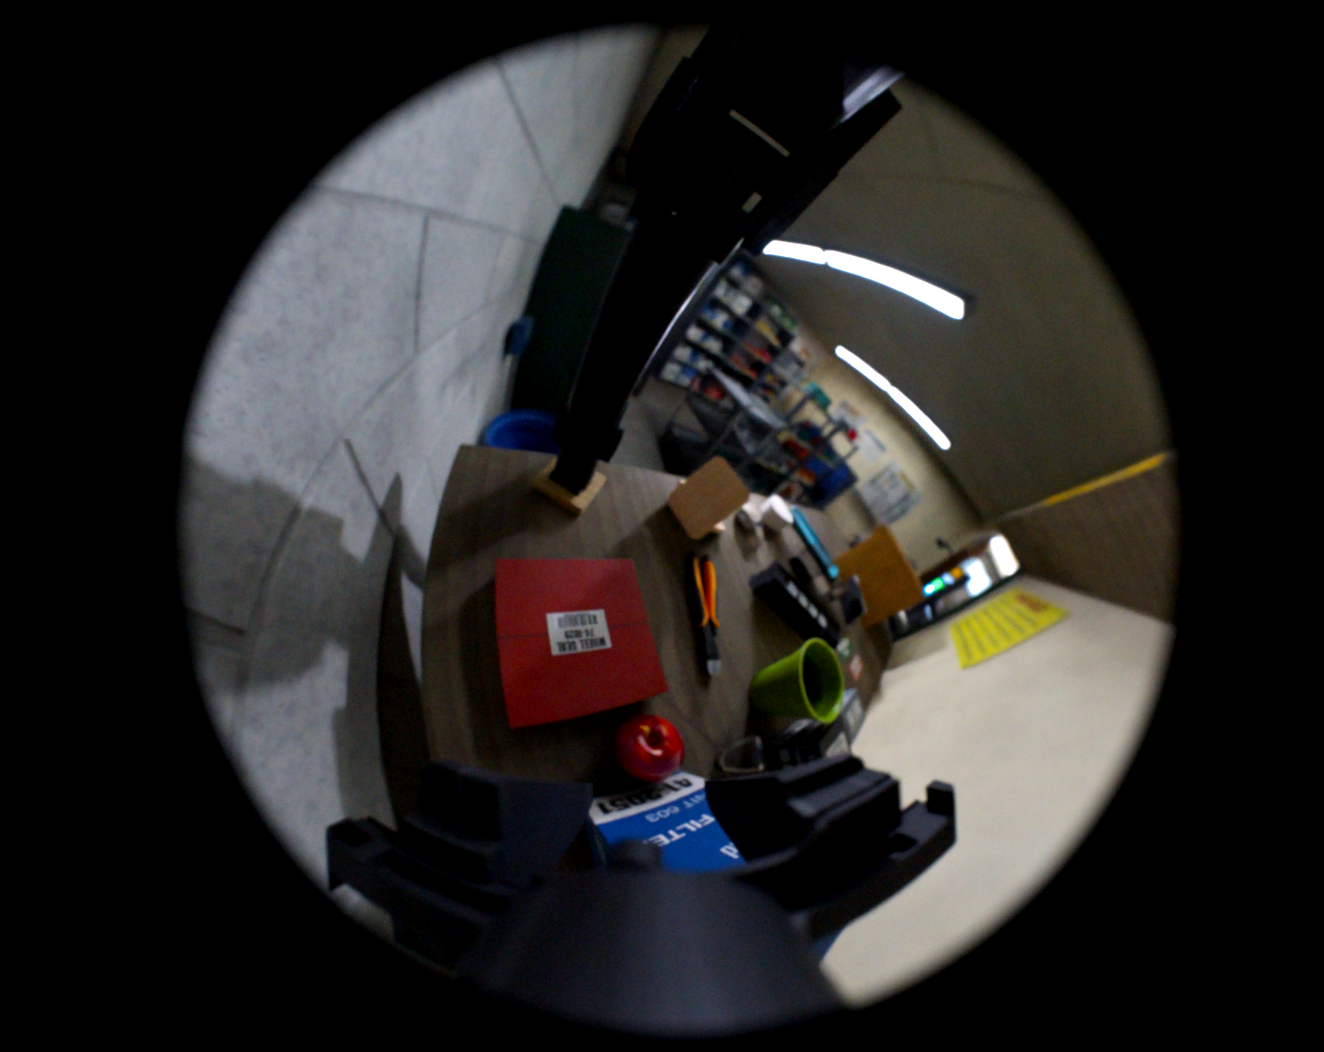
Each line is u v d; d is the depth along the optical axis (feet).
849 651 1.755
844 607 2.056
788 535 2.234
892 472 10.870
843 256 2.971
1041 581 0.854
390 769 0.303
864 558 2.246
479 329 1.319
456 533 0.737
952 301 1.606
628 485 1.425
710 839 0.258
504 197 0.490
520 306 2.511
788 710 0.833
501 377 3.121
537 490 1.063
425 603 0.552
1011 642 0.745
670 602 1.133
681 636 1.058
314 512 0.239
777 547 1.979
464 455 0.909
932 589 2.875
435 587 0.599
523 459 1.106
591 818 0.356
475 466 0.921
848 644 1.805
